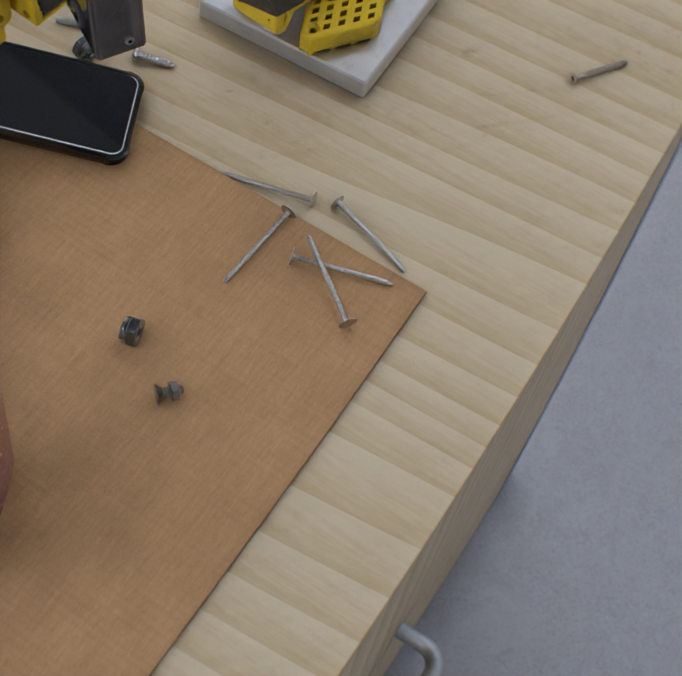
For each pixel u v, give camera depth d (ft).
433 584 4.130
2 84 2.789
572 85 2.951
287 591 2.272
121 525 2.323
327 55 2.909
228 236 2.682
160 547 2.301
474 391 2.505
